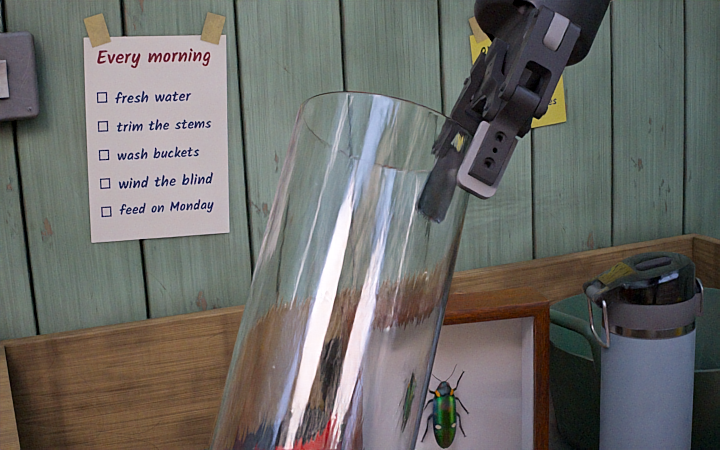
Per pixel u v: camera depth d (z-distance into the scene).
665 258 0.825
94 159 1.009
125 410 1.046
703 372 0.920
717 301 1.171
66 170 1.002
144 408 1.054
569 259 1.225
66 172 1.003
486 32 0.617
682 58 1.268
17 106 0.939
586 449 1.024
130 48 1.003
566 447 1.063
